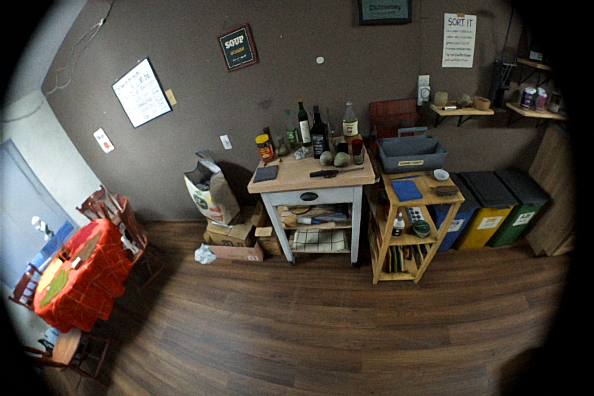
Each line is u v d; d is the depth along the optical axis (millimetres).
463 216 943
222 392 926
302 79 1020
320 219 1226
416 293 1086
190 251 1964
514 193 813
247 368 1022
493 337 689
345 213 1201
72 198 1813
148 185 1997
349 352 963
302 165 989
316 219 1236
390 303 1100
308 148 1123
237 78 1079
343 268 1391
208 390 943
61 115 1501
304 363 981
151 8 816
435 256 1219
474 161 1058
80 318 973
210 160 1393
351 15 750
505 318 718
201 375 1021
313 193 934
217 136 1393
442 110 803
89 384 945
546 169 743
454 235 1070
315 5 753
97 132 1577
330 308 1196
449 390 621
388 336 960
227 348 1142
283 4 773
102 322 1448
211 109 1250
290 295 1342
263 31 879
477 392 539
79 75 1150
